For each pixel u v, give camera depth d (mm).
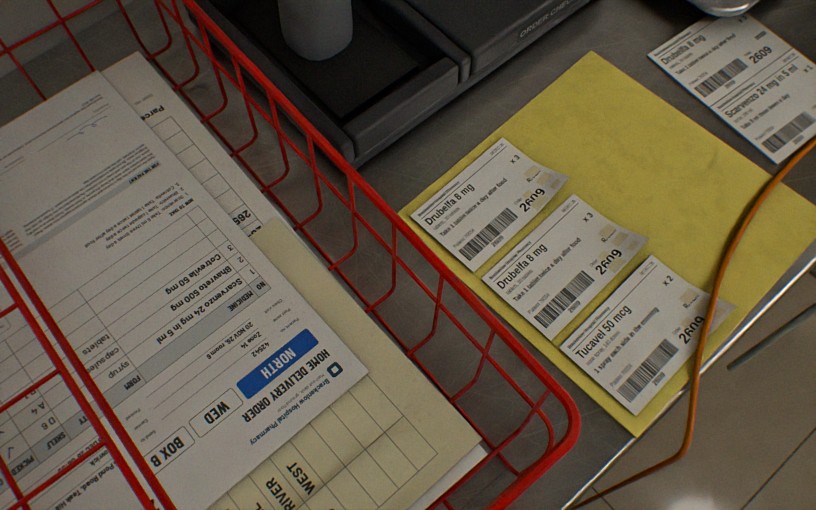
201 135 376
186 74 408
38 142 375
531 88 399
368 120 354
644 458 1177
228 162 369
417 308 342
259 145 385
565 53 409
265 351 319
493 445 310
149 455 300
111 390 313
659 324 332
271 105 320
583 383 322
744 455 1176
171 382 314
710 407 1212
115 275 338
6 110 399
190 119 381
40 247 346
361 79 384
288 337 322
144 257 342
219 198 359
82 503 292
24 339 325
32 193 360
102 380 315
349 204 319
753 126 382
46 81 408
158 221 351
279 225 350
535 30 398
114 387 314
